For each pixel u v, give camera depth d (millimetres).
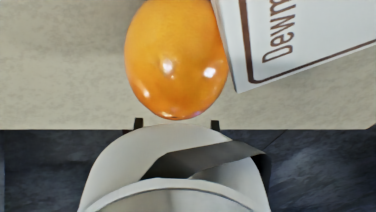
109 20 289
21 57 299
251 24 177
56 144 2123
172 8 242
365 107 584
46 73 323
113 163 136
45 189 2621
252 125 530
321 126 604
